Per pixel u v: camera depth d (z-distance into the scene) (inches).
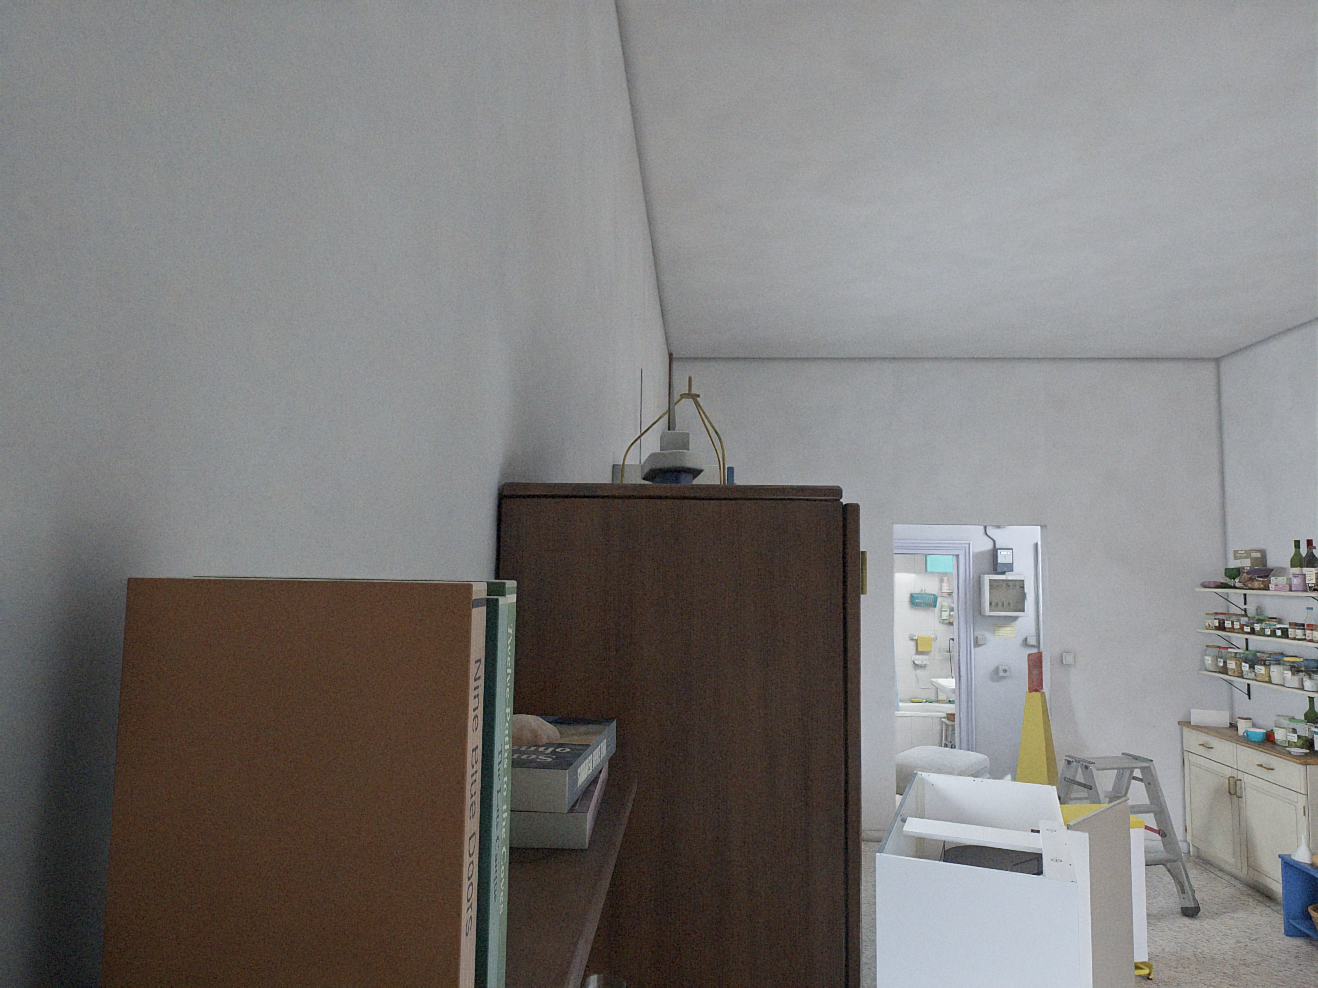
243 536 17.50
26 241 11.81
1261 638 195.44
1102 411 229.96
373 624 11.90
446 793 11.64
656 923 37.09
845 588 37.94
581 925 18.77
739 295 182.77
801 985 36.51
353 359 22.92
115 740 13.72
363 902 11.58
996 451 230.75
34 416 11.98
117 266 13.64
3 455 11.46
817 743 37.32
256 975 11.59
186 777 11.87
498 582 13.55
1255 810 190.57
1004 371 232.45
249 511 17.72
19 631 11.76
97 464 13.24
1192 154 118.42
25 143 11.77
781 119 110.92
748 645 37.86
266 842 11.73
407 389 27.14
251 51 17.60
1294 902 169.23
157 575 14.74
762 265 164.46
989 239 149.82
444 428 31.09
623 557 38.53
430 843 11.59
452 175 31.74
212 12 16.19
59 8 12.36
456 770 11.66
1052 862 108.43
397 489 26.35
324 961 11.55
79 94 12.78
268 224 18.36
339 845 11.67
